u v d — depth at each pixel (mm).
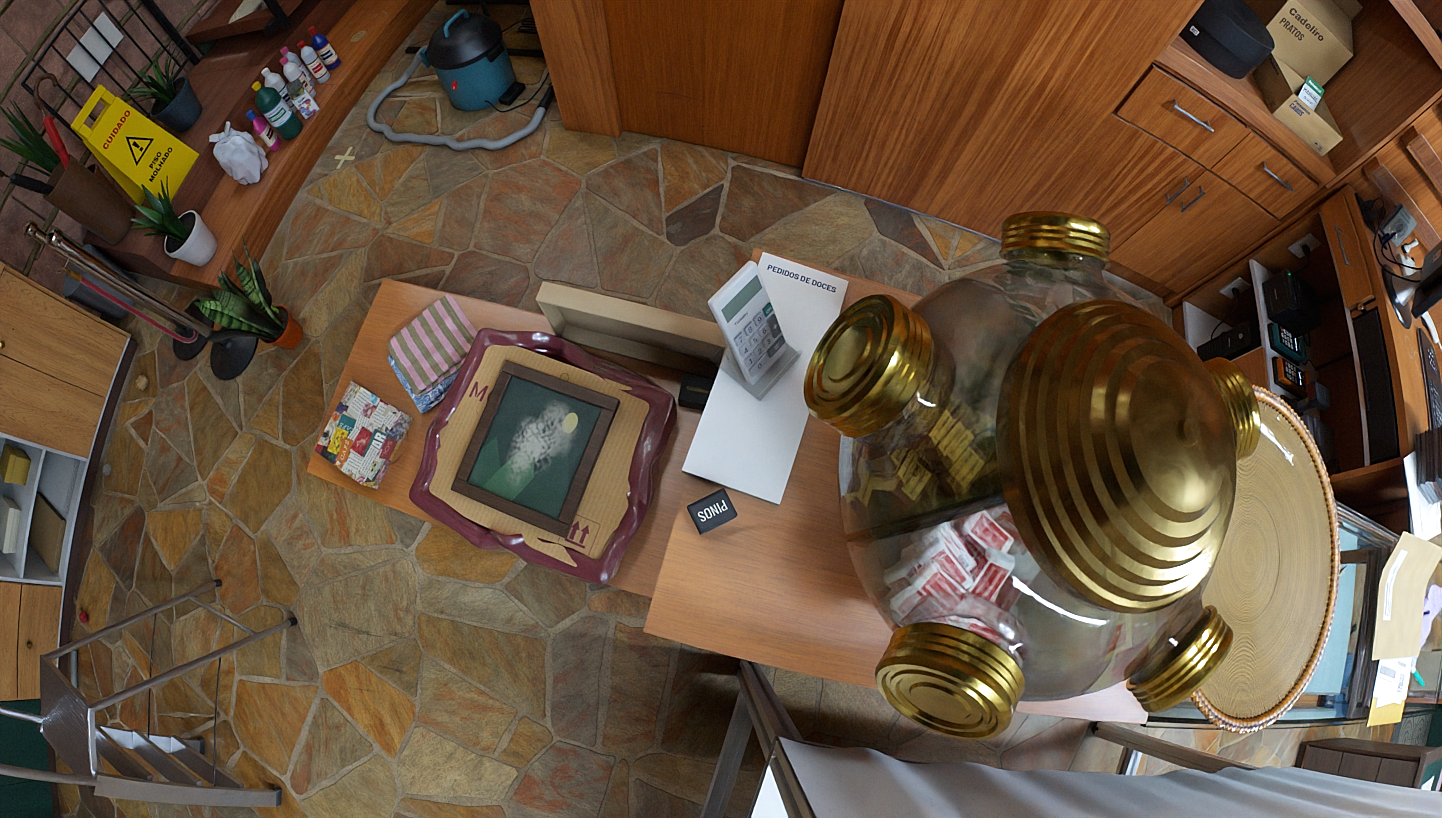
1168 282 1633
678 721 1414
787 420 573
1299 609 496
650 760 1385
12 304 917
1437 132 403
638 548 944
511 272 1731
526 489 864
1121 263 1669
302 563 1489
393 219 1788
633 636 1470
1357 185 769
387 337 1033
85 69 1057
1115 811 486
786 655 529
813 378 422
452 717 1397
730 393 579
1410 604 440
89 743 612
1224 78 839
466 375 918
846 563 552
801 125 1629
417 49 2007
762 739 838
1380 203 743
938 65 1194
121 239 1442
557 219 1781
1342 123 737
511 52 1979
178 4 1416
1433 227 617
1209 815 429
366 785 1325
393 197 1813
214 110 1605
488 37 1644
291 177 1766
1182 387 276
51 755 1132
